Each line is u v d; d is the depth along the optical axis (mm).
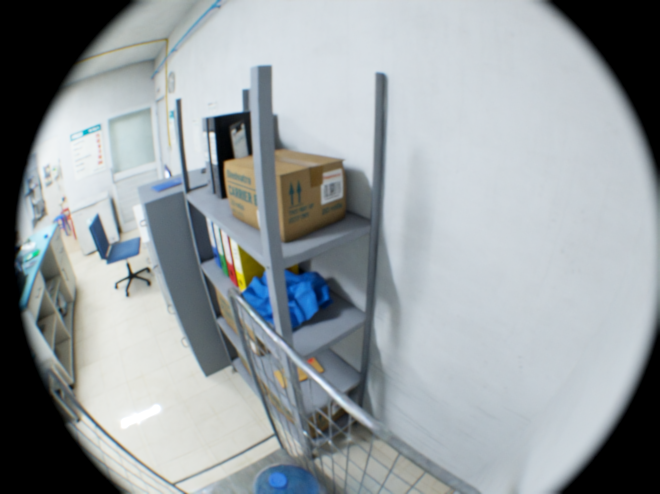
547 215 557
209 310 1726
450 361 932
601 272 472
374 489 1206
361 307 1216
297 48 968
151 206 1262
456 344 891
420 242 883
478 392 868
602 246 458
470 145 653
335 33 809
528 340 679
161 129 3817
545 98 457
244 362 1776
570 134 445
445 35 563
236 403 1709
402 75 712
